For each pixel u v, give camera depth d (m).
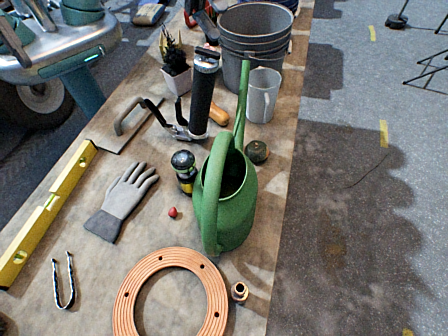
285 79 0.945
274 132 0.791
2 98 1.572
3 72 0.786
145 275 0.544
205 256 0.579
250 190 0.482
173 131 0.770
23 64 0.389
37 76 0.828
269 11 0.837
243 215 0.473
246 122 0.825
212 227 0.382
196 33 1.201
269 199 0.655
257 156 0.691
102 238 0.622
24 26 0.813
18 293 0.558
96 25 0.874
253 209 0.515
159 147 0.786
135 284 0.535
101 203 0.681
